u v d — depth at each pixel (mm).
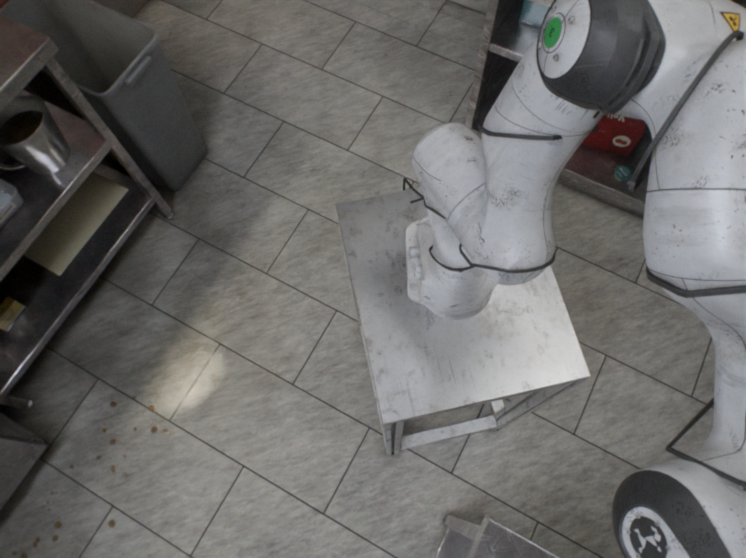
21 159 1551
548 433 1857
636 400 1891
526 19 1726
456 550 1555
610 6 422
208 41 2476
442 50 2439
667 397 1893
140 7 2548
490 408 1888
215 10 2541
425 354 1051
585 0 434
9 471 1632
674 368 1928
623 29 418
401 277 1107
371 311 1083
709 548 391
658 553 413
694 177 393
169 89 1861
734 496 412
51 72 1402
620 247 2093
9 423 1719
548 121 598
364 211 1161
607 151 2072
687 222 398
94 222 1958
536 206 694
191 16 2530
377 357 1051
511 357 1047
